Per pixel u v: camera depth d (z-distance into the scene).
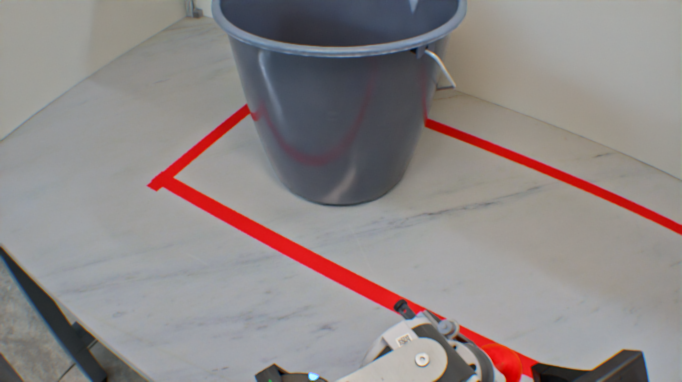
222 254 0.675
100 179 0.781
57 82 0.943
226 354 0.569
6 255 0.894
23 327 1.417
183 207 0.736
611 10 0.683
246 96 0.653
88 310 0.606
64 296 0.620
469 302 0.615
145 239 0.693
